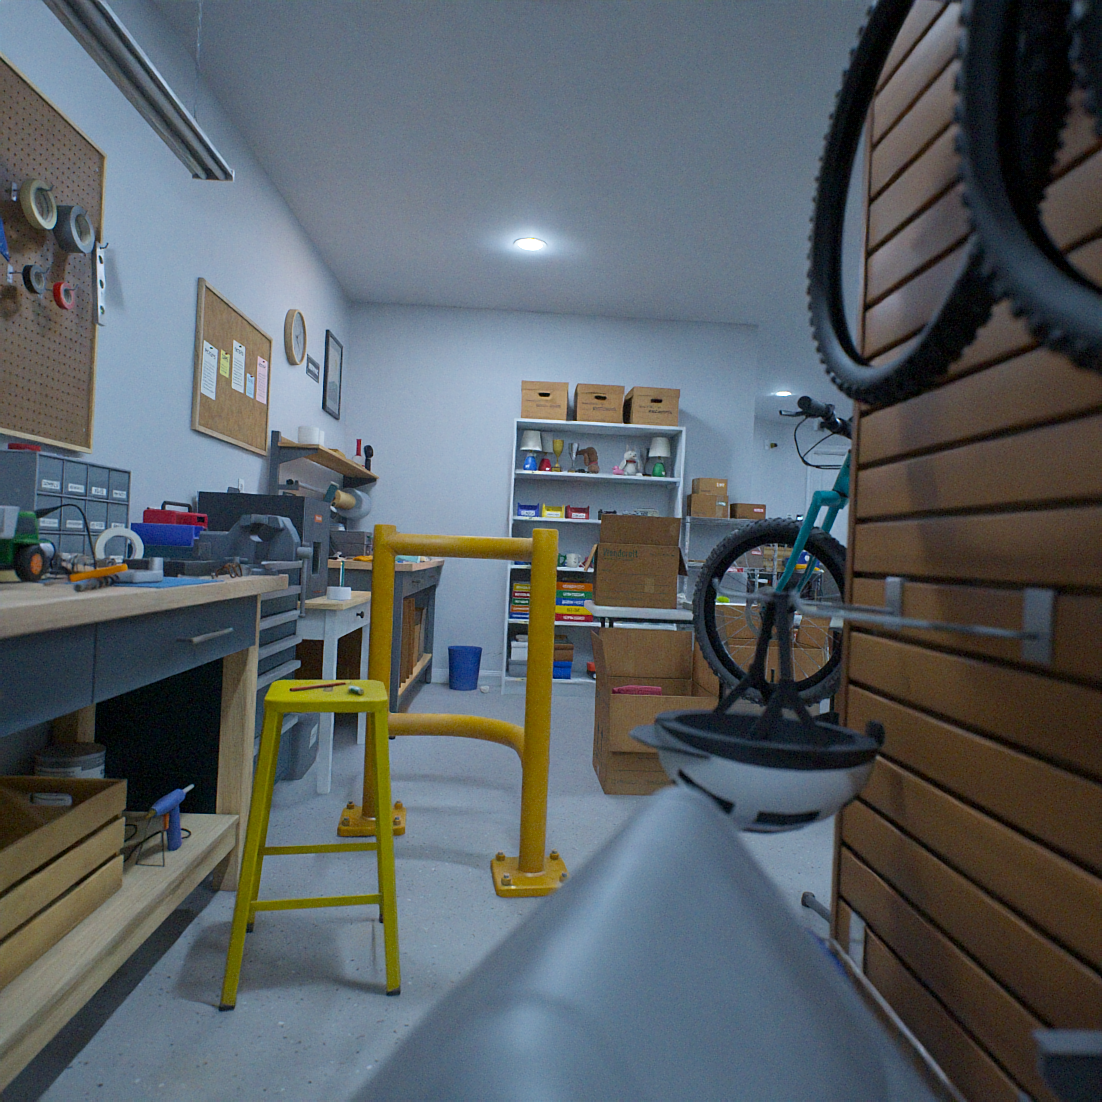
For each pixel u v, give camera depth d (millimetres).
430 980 1844
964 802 862
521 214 4235
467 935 2066
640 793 3341
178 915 2102
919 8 1017
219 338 3345
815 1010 435
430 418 5909
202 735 2409
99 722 2396
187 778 2407
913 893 930
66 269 2195
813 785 908
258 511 3163
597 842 2776
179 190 2932
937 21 986
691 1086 293
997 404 810
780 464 10211
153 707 2403
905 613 980
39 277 1972
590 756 3948
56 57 2146
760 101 3093
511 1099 240
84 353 2304
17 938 1387
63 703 1299
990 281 703
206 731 2410
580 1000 282
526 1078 244
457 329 5920
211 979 1806
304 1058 1546
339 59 2949
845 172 1095
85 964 1450
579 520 5539
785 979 431
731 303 5543
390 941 1782
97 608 1296
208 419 3268
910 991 926
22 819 1738
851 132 1073
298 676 4187
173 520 2703
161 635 1651
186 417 3086
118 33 1717
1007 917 756
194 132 2124
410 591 4417
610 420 5552
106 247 2261
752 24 2651
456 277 5271
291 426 4502
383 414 5895
